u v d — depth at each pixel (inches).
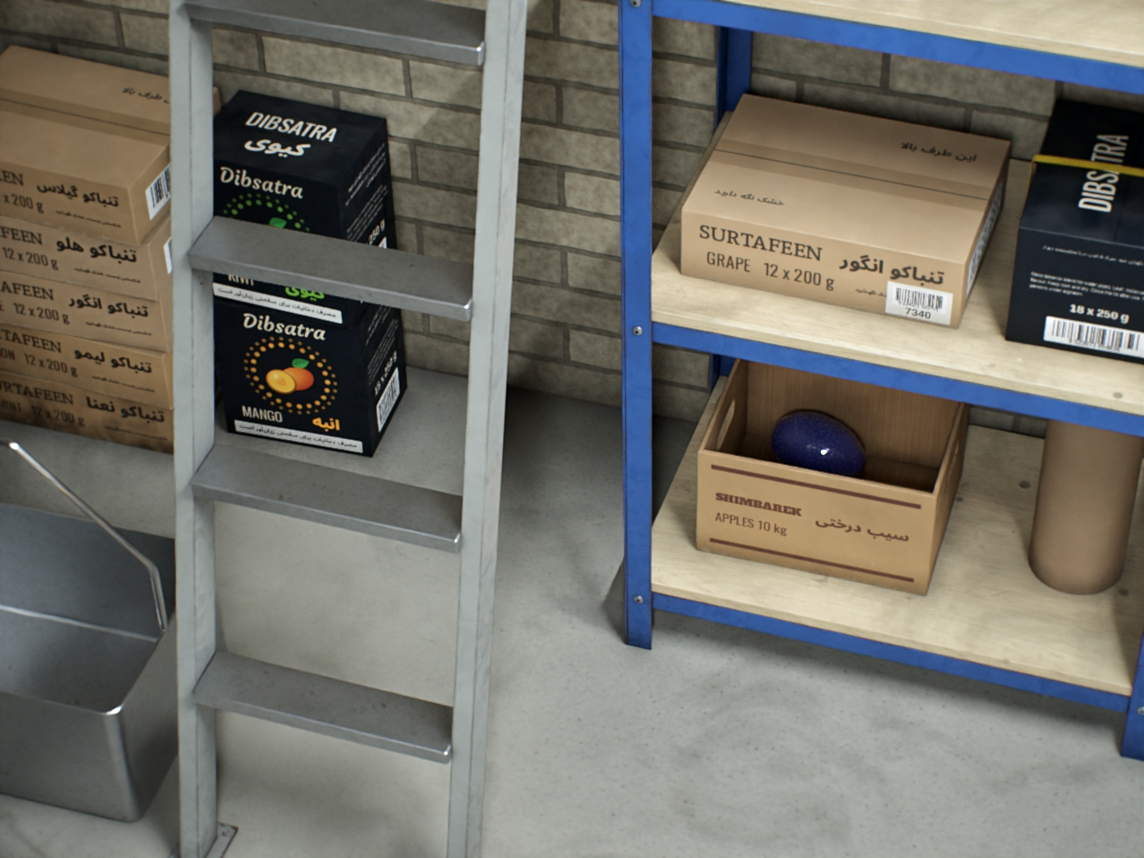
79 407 137.52
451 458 137.01
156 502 134.80
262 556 131.43
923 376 108.56
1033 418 130.56
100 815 117.96
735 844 116.08
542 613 127.81
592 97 126.40
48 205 127.97
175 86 97.94
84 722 113.38
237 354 134.75
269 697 109.80
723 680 124.00
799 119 115.83
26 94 131.71
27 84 132.45
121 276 129.70
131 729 114.46
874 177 112.20
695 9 100.09
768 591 122.02
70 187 126.50
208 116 99.89
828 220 109.81
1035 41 95.98
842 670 124.33
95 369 134.94
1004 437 130.27
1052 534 119.69
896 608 120.95
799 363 110.39
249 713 109.81
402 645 126.29
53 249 130.05
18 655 126.07
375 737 107.98
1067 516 118.31
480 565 103.00
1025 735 120.79
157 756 118.23
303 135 127.84
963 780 118.72
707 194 111.47
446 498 104.21
